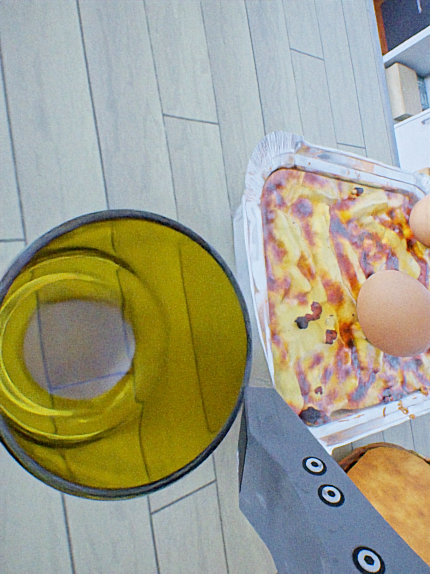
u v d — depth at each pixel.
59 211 0.176
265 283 0.190
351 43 0.331
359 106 0.327
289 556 0.081
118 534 0.176
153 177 0.206
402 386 0.257
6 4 0.172
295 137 0.207
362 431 0.214
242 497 0.100
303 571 0.075
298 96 0.282
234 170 0.239
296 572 0.078
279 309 0.200
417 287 0.203
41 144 0.175
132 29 0.208
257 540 0.220
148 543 0.184
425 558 0.193
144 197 0.202
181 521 0.194
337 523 0.072
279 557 0.086
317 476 0.082
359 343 0.236
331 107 0.304
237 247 0.225
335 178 0.240
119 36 0.203
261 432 0.094
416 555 0.067
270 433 0.094
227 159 0.237
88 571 0.167
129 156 0.199
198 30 0.235
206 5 0.241
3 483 0.153
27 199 0.169
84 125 0.187
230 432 0.217
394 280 0.203
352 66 0.328
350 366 0.229
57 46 0.184
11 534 0.152
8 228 0.163
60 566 0.161
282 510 0.084
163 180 0.209
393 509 0.217
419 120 1.877
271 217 0.203
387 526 0.072
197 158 0.224
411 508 0.218
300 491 0.078
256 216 0.190
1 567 0.149
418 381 0.271
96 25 0.196
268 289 0.197
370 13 0.356
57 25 0.185
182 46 0.226
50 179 0.175
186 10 0.231
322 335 0.215
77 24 0.191
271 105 0.265
